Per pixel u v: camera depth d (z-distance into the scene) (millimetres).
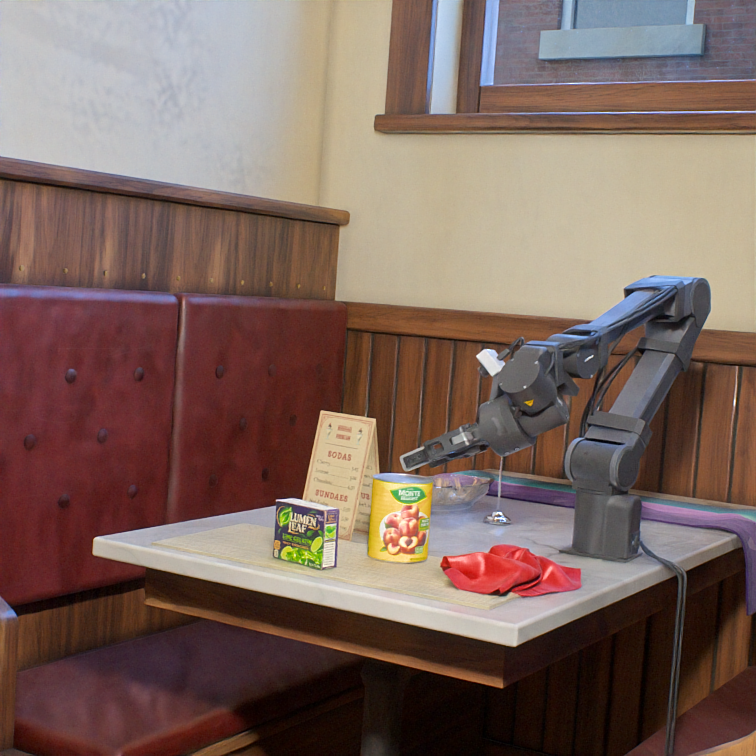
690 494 2457
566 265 2577
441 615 1440
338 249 2846
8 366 1986
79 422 2124
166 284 2361
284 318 2572
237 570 1581
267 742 2024
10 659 1774
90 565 2177
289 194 2774
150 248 2316
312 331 2657
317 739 2144
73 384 2104
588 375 1722
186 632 2302
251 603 1646
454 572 1548
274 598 1628
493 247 2657
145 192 2255
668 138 2467
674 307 1863
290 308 2587
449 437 1692
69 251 2152
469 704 2605
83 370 2120
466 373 2690
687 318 1898
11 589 2033
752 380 2393
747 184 2394
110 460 2193
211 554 1631
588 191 2550
